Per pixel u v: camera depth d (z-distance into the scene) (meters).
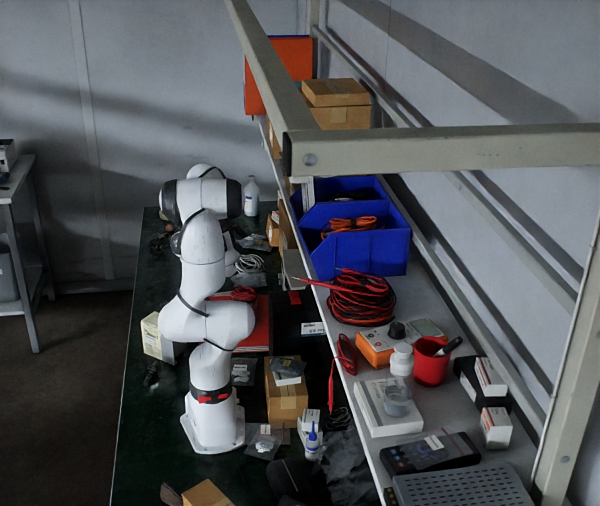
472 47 1.430
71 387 3.305
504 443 1.187
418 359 1.321
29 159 3.529
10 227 3.187
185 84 3.566
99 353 3.550
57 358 3.507
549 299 1.174
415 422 1.218
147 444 1.871
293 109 0.824
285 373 1.923
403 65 1.909
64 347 3.591
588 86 1.014
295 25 3.498
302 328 2.052
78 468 2.843
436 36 1.636
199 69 3.539
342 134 0.742
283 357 2.033
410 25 1.825
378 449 1.192
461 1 1.471
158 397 2.045
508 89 1.278
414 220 1.898
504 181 1.321
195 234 1.660
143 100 3.575
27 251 3.898
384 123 2.139
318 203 1.791
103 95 3.532
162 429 1.924
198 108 3.638
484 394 1.266
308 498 1.675
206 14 3.410
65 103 3.524
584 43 1.017
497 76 1.321
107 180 3.761
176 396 2.050
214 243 1.679
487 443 1.185
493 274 1.398
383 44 2.094
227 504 1.504
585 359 0.927
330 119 1.934
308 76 2.881
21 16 3.288
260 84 1.013
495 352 1.238
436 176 1.700
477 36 1.401
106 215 3.860
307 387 2.095
